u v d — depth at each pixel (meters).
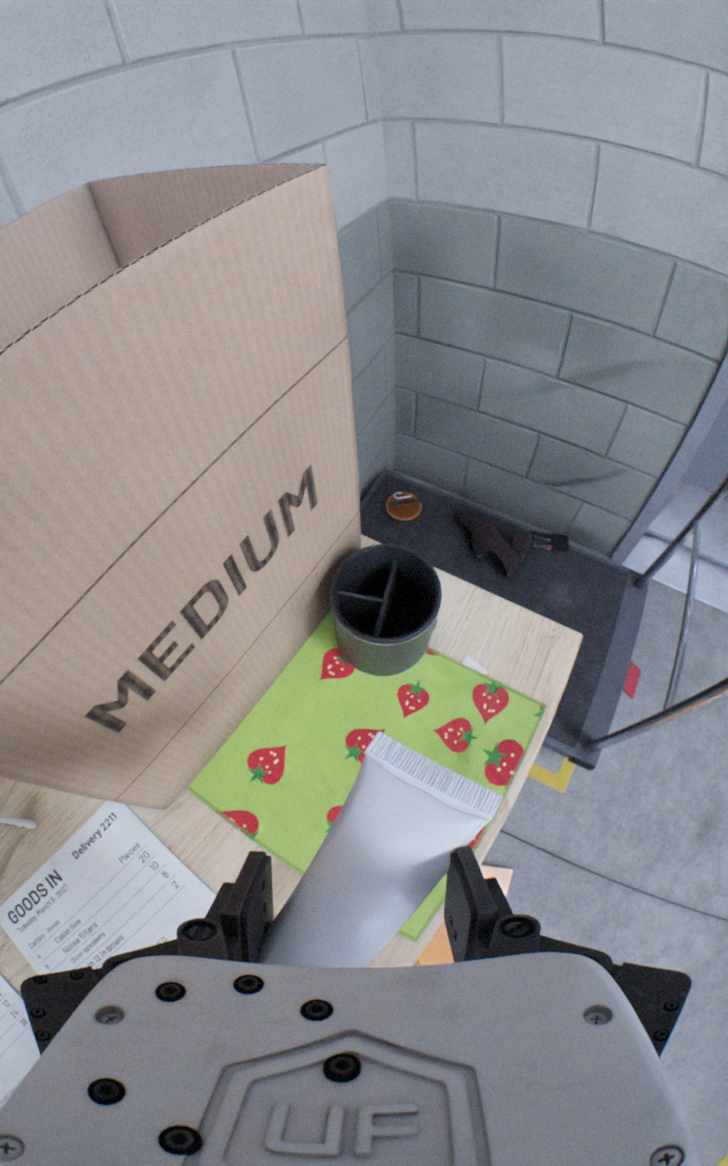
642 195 0.622
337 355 0.299
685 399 0.838
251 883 0.110
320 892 0.111
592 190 0.688
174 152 0.521
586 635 1.027
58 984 0.067
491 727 0.386
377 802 0.130
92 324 0.159
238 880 0.111
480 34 0.578
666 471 0.985
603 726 0.876
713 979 0.406
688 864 0.680
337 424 0.338
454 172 0.852
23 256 0.335
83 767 0.262
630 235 0.697
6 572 0.170
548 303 0.941
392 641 0.372
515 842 0.902
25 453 0.159
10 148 0.364
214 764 0.419
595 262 0.793
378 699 0.431
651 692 1.027
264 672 0.430
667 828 0.773
